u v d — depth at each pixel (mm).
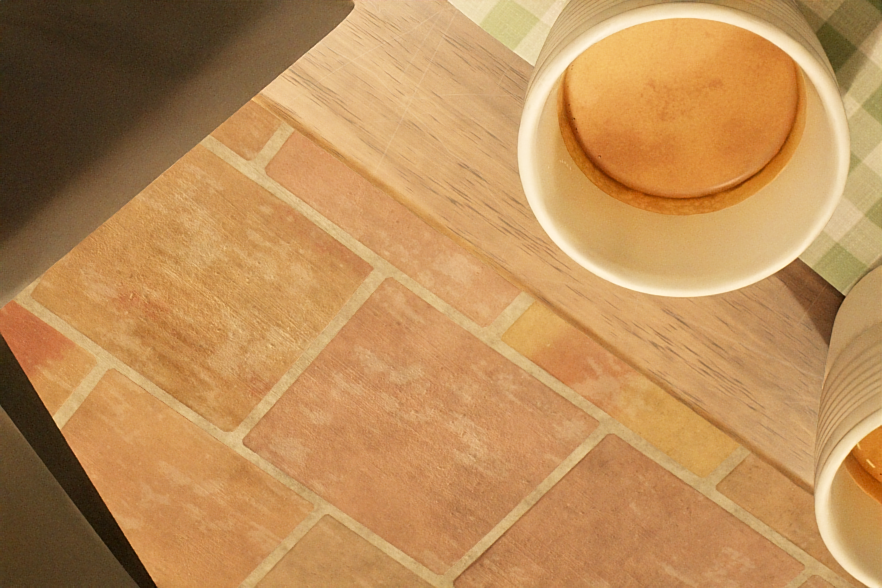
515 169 365
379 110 368
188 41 98
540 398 1384
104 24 93
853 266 352
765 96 307
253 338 1429
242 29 100
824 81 273
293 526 1496
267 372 1439
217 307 1426
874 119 340
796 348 365
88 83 97
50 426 56
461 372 1393
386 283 1378
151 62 98
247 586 1539
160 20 95
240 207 1383
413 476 1445
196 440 1485
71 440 1519
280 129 1349
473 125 363
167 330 1447
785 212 296
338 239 1374
